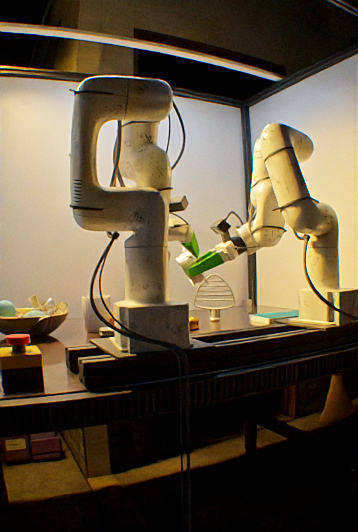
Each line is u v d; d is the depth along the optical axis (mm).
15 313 1048
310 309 908
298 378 761
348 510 1218
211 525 1227
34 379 614
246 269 1809
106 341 764
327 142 1377
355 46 1172
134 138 766
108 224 699
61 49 1891
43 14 2465
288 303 1613
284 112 1573
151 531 1192
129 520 1259
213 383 671
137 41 1236
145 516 1295
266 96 1650
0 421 518
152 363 668
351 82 1240
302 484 1454
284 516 1243
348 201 1311
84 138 645
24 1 2455
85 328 1235
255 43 2070
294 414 2186
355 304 895
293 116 1527
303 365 766
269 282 1720
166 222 725
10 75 1332
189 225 918
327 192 1398
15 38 2966
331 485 1414
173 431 2108
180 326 681
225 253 1004
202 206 1707
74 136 653
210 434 2036
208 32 1934
